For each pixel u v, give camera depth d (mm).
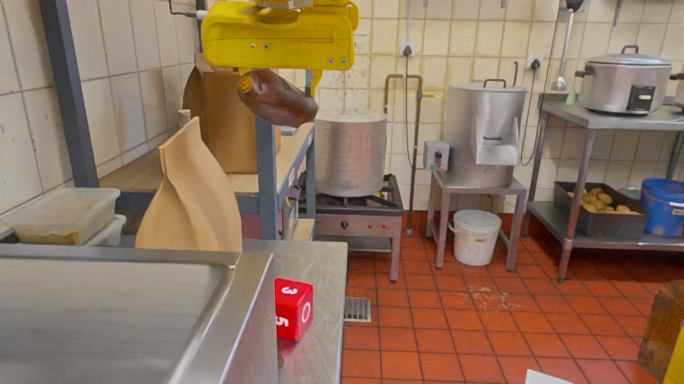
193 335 288
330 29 557
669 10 2496
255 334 340
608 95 2172
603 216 2298
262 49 576
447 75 2661
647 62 2072
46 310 391
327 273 780
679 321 1625
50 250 400
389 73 2670
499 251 2748
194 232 540
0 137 783
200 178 603
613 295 2301
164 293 383
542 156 2805
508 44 2589
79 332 395
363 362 1797
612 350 1894
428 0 2526
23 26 828
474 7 2529
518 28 2558
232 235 650
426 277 2437
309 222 1879
